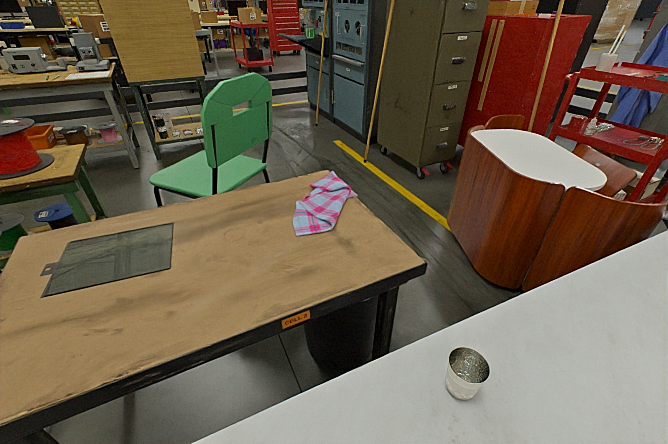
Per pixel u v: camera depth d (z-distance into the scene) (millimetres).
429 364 616
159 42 2716
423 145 2618
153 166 3081
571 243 1449
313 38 3497
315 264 904
